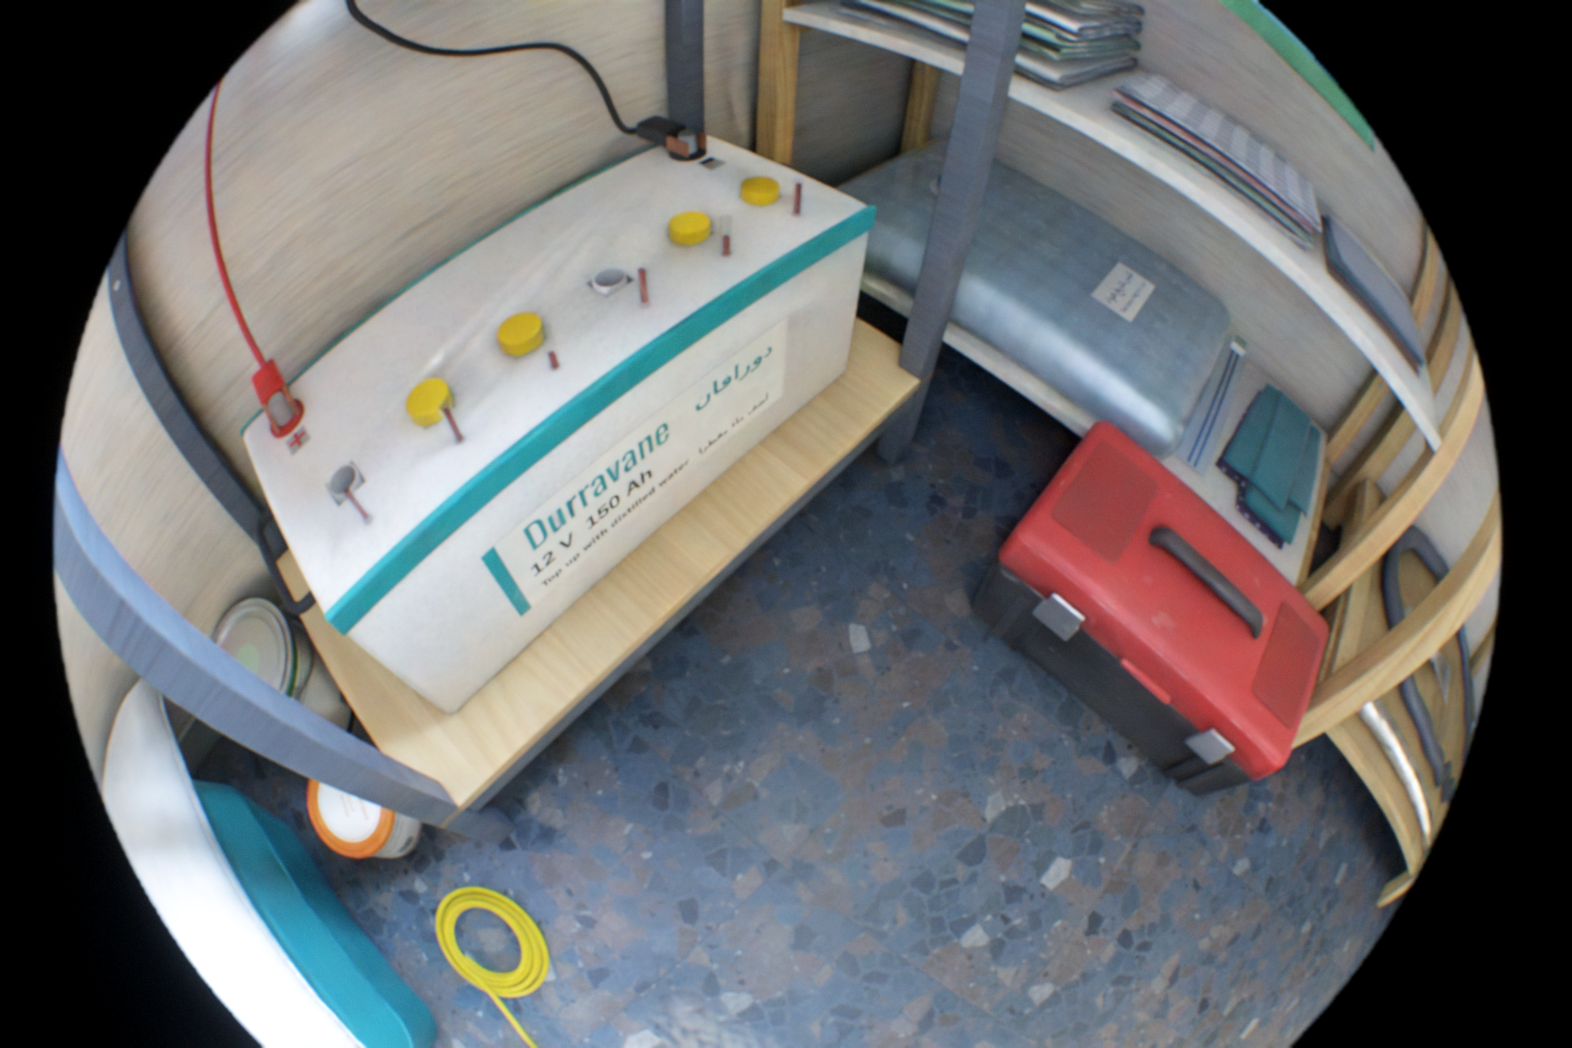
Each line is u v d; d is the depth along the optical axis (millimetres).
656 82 623
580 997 544
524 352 433
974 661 741
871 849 640
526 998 536
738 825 648
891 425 807
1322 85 184
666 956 576
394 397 417
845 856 636
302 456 393
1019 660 742
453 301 464
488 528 424
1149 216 841
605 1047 516
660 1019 540
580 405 420
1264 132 556
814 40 733
